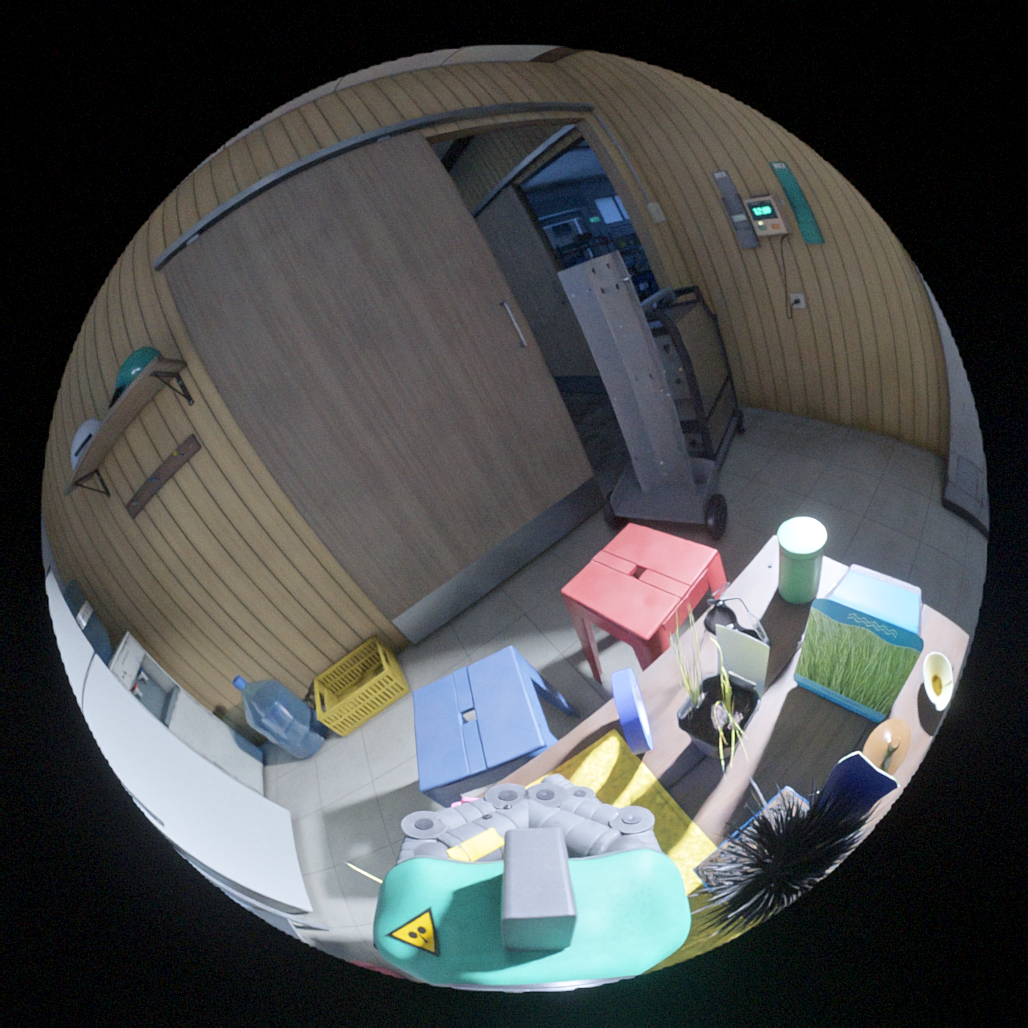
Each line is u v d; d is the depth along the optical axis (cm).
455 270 130.2
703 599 125.4
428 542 161.5
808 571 47.3
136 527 104.6
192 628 126.9
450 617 177.4
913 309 70.2
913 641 23.3
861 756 13.3
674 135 111.5
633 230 834.2
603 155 141.9
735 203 122.9
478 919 5.3
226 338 101.4
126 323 75.9
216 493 120.4
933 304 36.9
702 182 127.4
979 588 41.4
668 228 167.9
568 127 147.9
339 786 120.2
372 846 93.3
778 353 167.4
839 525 114.3
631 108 110.3
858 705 32.1
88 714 33.2
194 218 73.8
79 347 55.0
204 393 107.3
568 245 499.7
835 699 35.9
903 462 111.5
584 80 103.8
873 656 29.3
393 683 146.9
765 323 162.5
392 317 126.9
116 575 101.9
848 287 102.6
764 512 141.3
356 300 118.9
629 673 46.9
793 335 151.3
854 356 123.9
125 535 102.1
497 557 178.5
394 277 121.7
